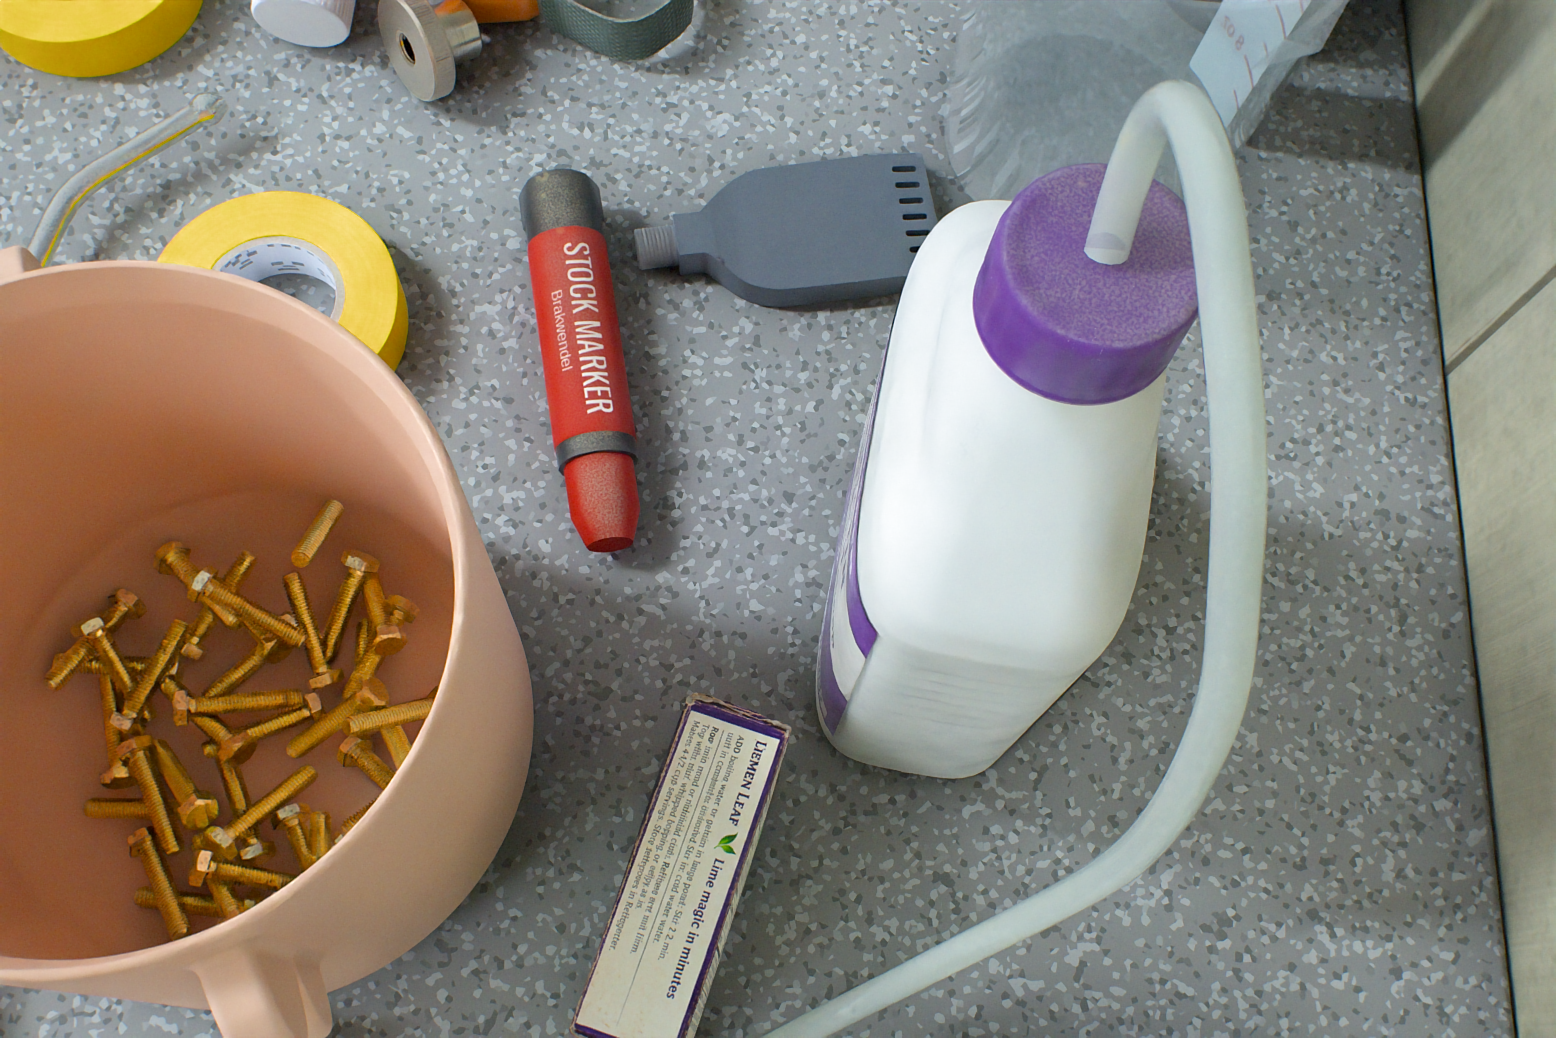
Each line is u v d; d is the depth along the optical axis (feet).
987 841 1.492
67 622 1.451
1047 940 1.465
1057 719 1.535
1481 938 1.488
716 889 1.230
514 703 1.273
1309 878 1.498
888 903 1.468
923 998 1.441
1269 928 1.480
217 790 1.441
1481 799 1.533
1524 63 1.566
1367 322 1.700
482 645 1.078
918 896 1.471
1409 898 1.497
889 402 1.110
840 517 1.591
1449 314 1.699
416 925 1.288
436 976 1.423
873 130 1.744
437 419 1.601
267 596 1.503
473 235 1.673
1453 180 1.707
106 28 1.657
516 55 1.749
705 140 1.727
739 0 1.790
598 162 1.710
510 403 1.612
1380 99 1.796
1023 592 1.035
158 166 1.678
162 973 0.972
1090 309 0.885
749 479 1.599
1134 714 1.541
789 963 1.445
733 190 1.662
